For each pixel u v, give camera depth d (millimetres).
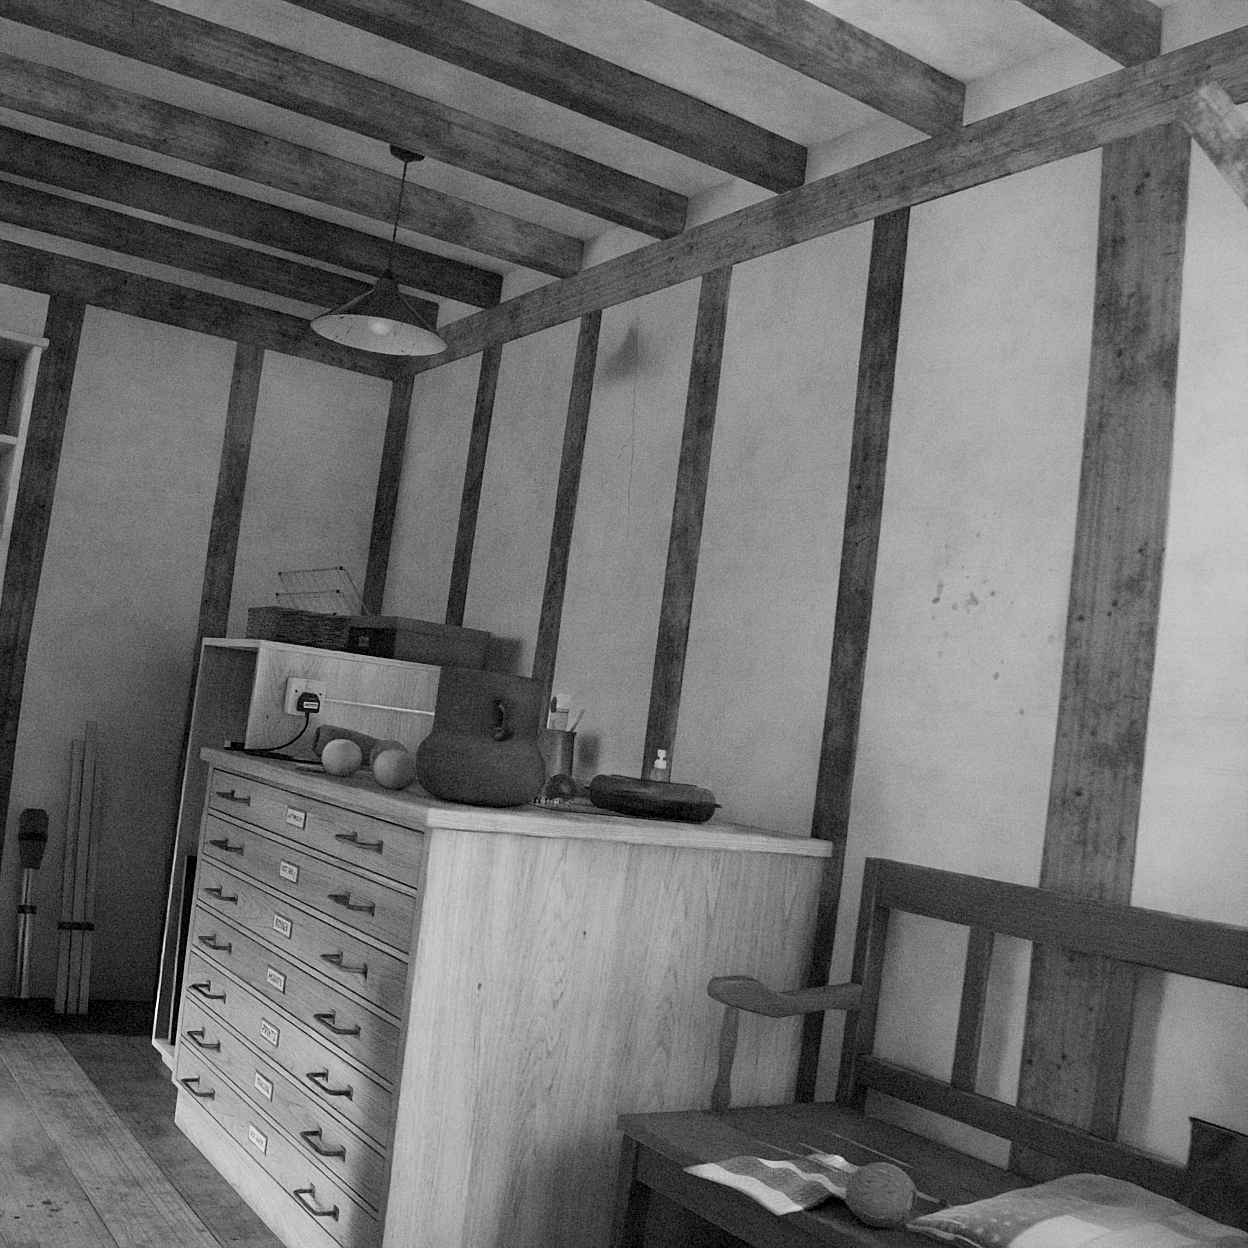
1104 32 2148
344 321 3252
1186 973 1884
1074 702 2180
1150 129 2195
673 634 3119
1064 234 2335
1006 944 2231
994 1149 2184
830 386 2800
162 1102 3231
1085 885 2111
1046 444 2311
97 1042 3669
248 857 2849
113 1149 2846
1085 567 2199
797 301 2927
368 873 2343
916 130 2685
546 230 3661
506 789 2306
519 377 3934
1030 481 2329
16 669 4017
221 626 4363
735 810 2862
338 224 3825
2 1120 2904
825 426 2796
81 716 4132
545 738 3283
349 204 3376
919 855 2420
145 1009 4130
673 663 3103
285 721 3300
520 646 3706
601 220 3565
